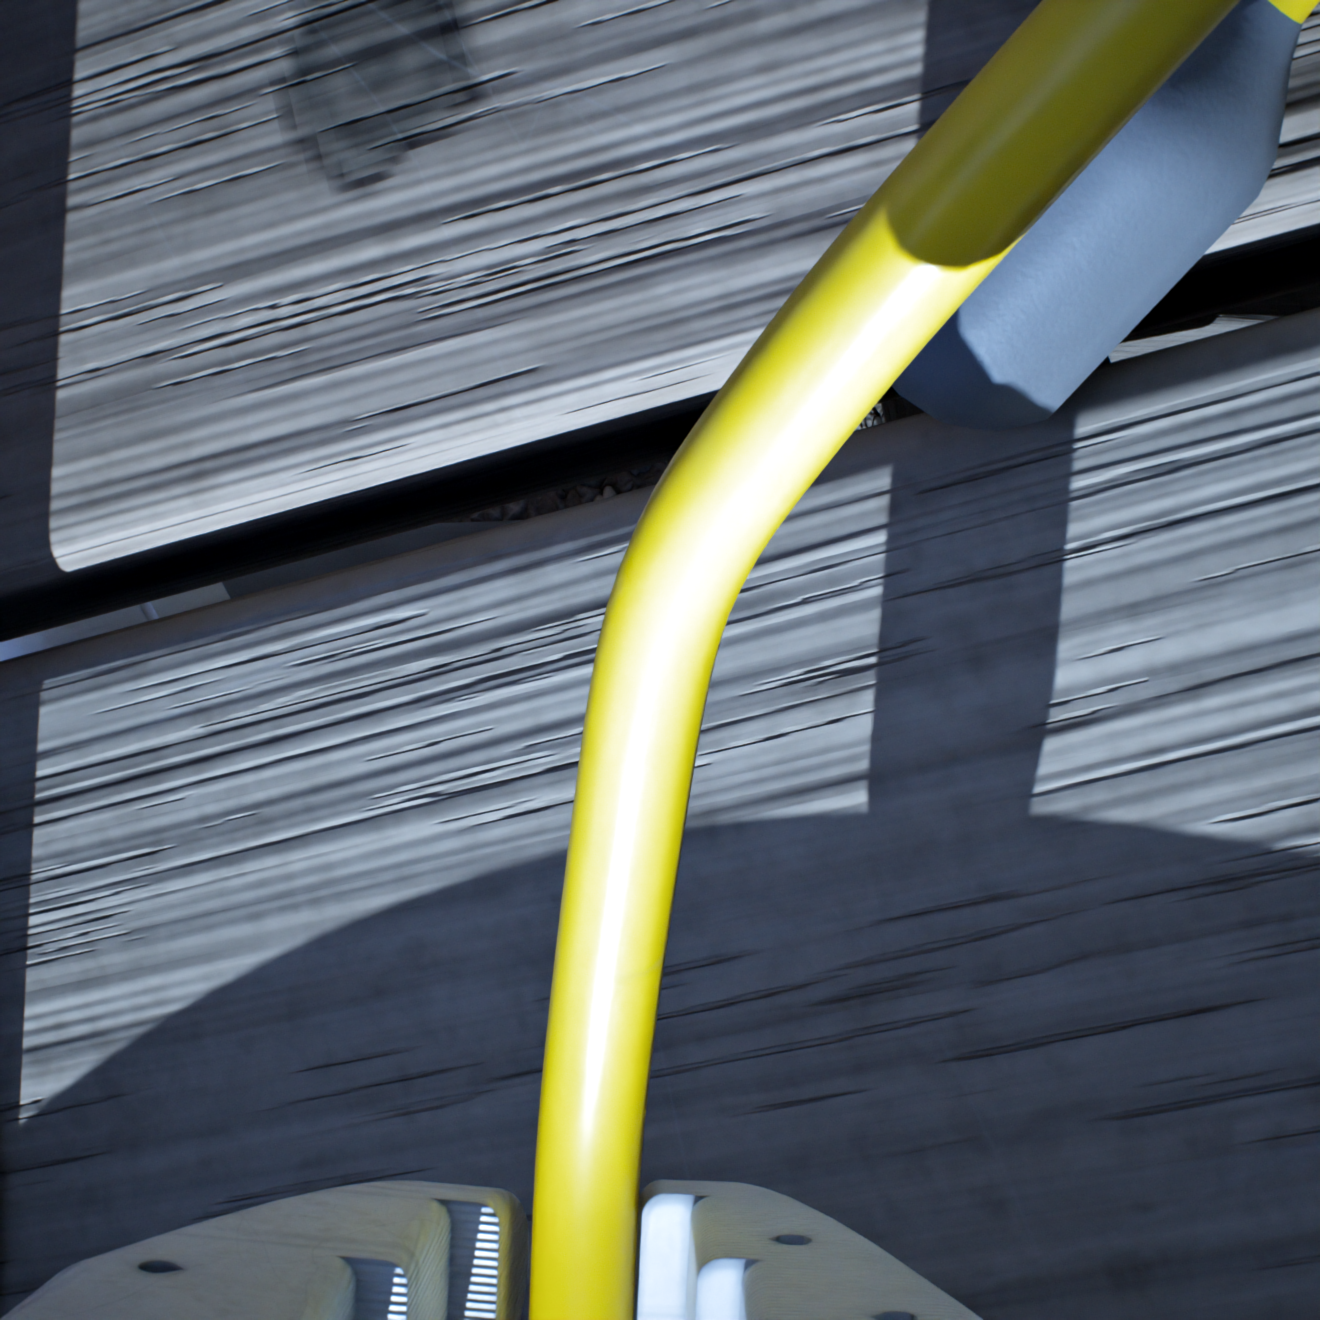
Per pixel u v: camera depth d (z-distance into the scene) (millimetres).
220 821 211
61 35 212
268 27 205
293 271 206
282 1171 212
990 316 172
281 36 205
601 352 198
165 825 213
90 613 253
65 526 215
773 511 122
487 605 202
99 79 211
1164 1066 187
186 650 212
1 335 215
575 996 143
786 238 192
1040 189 109
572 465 223
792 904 195
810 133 191
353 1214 144
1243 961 184
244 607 211
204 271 209
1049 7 107
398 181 202
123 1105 216
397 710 205
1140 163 169
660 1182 153
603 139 197
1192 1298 187
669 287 196
